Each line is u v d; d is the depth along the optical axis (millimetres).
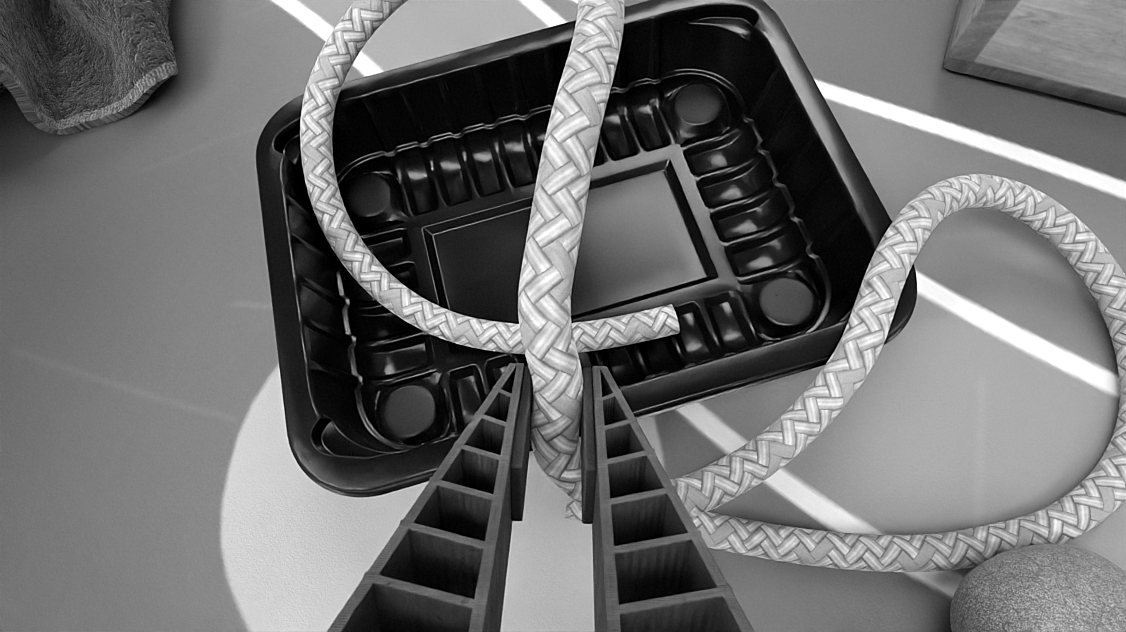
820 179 200
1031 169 232
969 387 205
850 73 253
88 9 259
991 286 217
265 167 209
